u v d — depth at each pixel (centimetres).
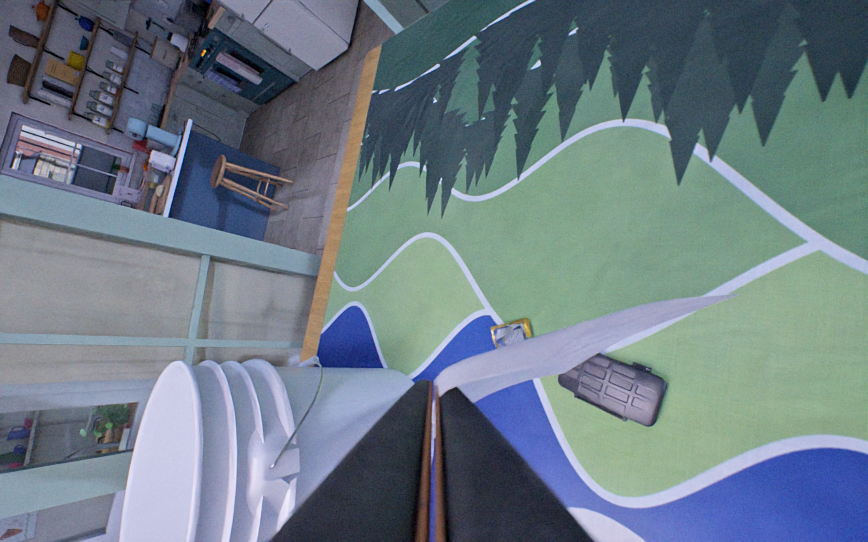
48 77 383.6
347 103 293.6
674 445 36.8
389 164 82.6
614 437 40.7
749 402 33.6
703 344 36.8
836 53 34.3
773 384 32.8
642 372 38.3
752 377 33.8
